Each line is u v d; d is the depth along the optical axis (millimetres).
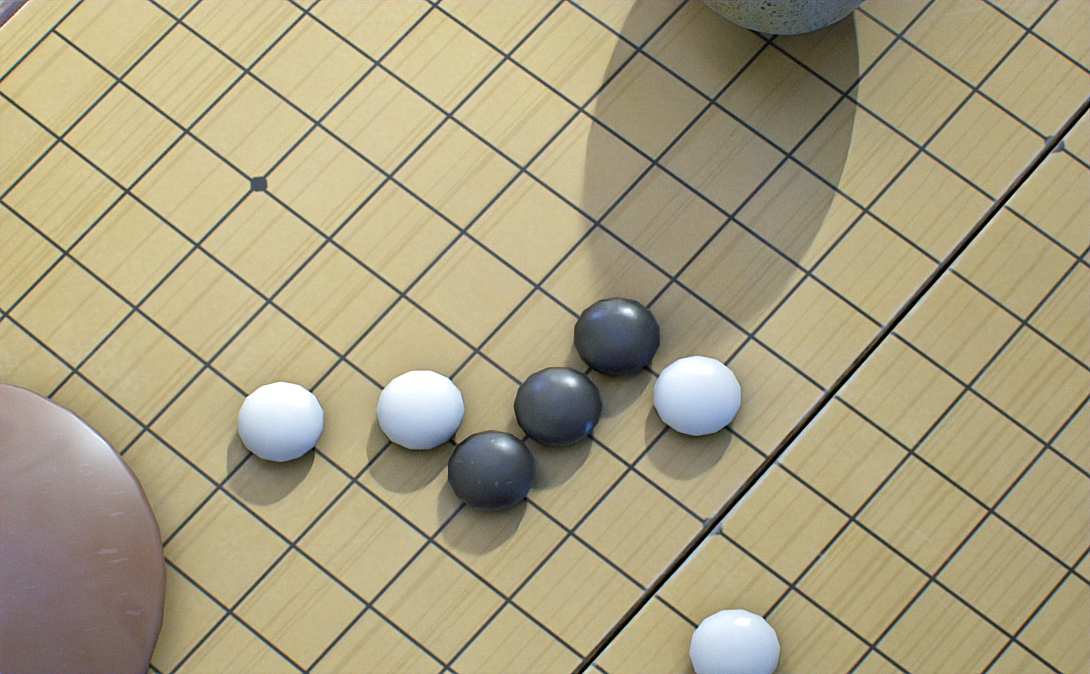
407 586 642
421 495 649
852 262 663
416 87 684
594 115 679
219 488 652
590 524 645
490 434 646
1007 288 659
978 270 661
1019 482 643
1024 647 630
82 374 663
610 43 685
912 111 675
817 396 652
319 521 648
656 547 642
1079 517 640
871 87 678
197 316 666
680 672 632
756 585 638
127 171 680
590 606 638
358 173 677
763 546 641
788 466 647
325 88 685
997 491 643
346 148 679
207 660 638
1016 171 669
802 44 683
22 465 640
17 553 631
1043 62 678
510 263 667
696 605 637
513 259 667
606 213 670
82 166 681
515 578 641
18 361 665
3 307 670
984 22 682
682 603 637
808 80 679
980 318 657
